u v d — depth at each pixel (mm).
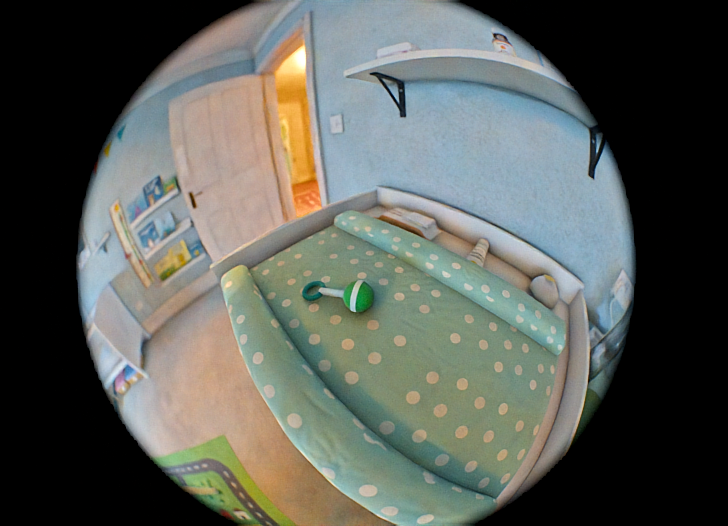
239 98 806
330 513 234
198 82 466
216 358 1009
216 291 1585
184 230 1120
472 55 97
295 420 141
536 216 288
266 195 1508
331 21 218
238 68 651
